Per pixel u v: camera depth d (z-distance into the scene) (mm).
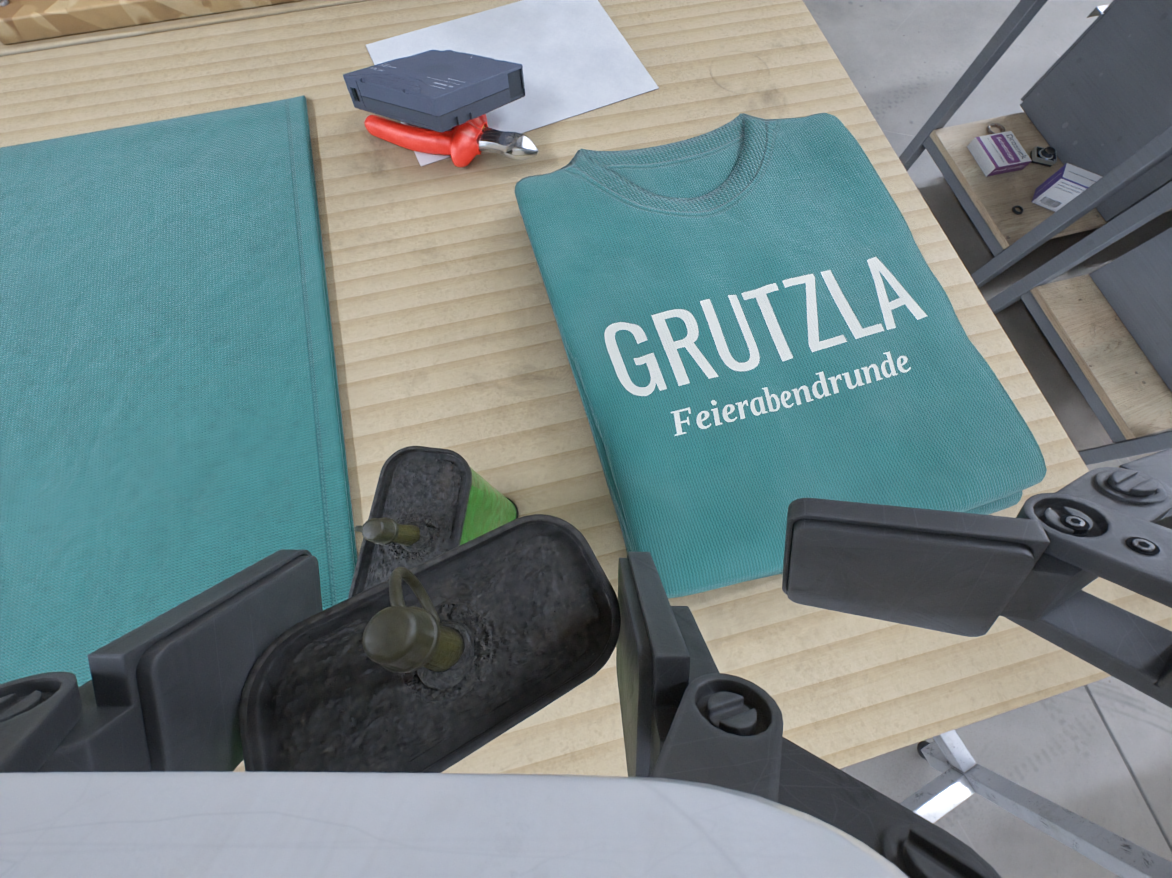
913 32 1698
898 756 990
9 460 283
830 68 407
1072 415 1240
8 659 250
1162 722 1018
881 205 313
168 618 66
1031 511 77
